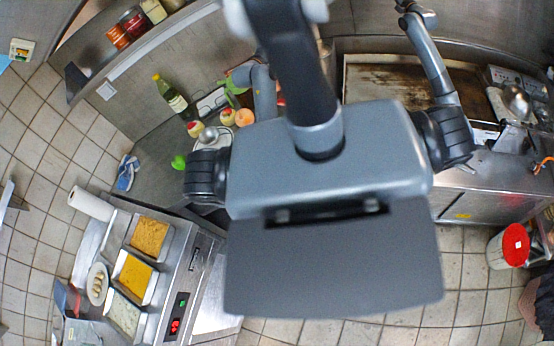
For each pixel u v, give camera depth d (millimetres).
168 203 822
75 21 426
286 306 149
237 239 193
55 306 612
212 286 898
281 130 312
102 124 960
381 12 777
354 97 946
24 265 536
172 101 962
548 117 389
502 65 604
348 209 178
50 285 654
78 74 625
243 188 286
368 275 140
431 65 430
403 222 148
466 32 618
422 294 116
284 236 179
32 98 564
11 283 439
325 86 200
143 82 927
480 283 821
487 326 640
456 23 613
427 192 214
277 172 279
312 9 116
